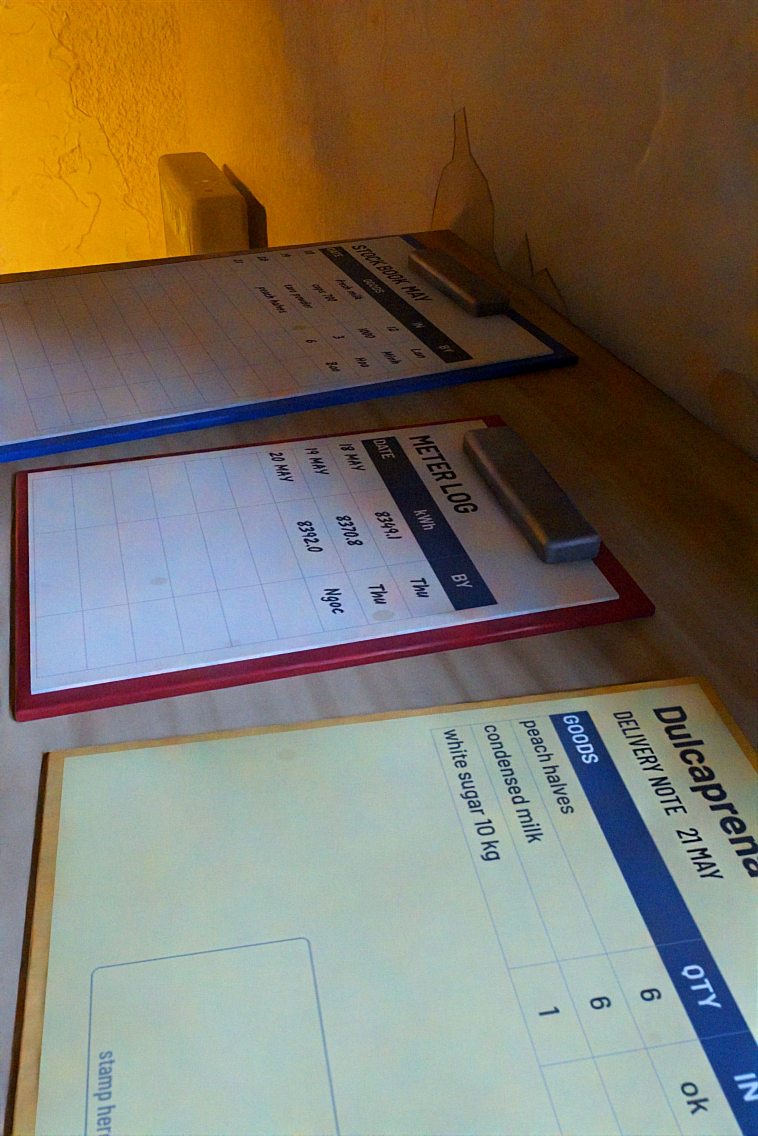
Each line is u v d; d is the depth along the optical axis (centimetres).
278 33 102.9
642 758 30.2
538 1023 23.4
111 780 29.3
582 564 37.9
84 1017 23.4
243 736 30.9
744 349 45.3
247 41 114.6
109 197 156.9
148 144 154.7
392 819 28.2
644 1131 21.5
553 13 54.9
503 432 44.1
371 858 27.1
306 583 36.8
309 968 24.5
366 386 50.2
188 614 35.3
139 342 53.9
